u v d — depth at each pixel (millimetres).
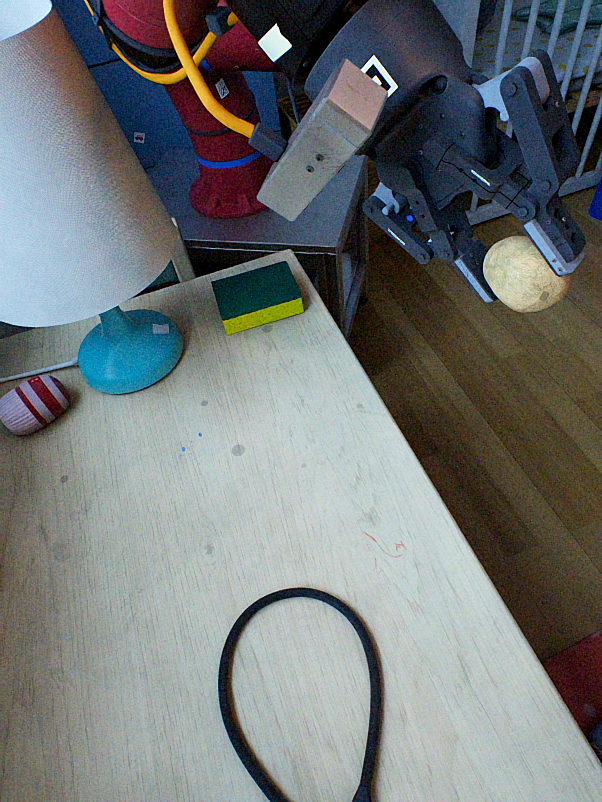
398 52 240
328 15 236
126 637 411
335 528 447
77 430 551
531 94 224
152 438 532
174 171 1118
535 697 354
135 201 429
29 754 368
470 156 262
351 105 210
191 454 514
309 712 364
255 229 943
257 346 598
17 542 475
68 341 643
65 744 369
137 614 421
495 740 342
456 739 344
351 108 210
